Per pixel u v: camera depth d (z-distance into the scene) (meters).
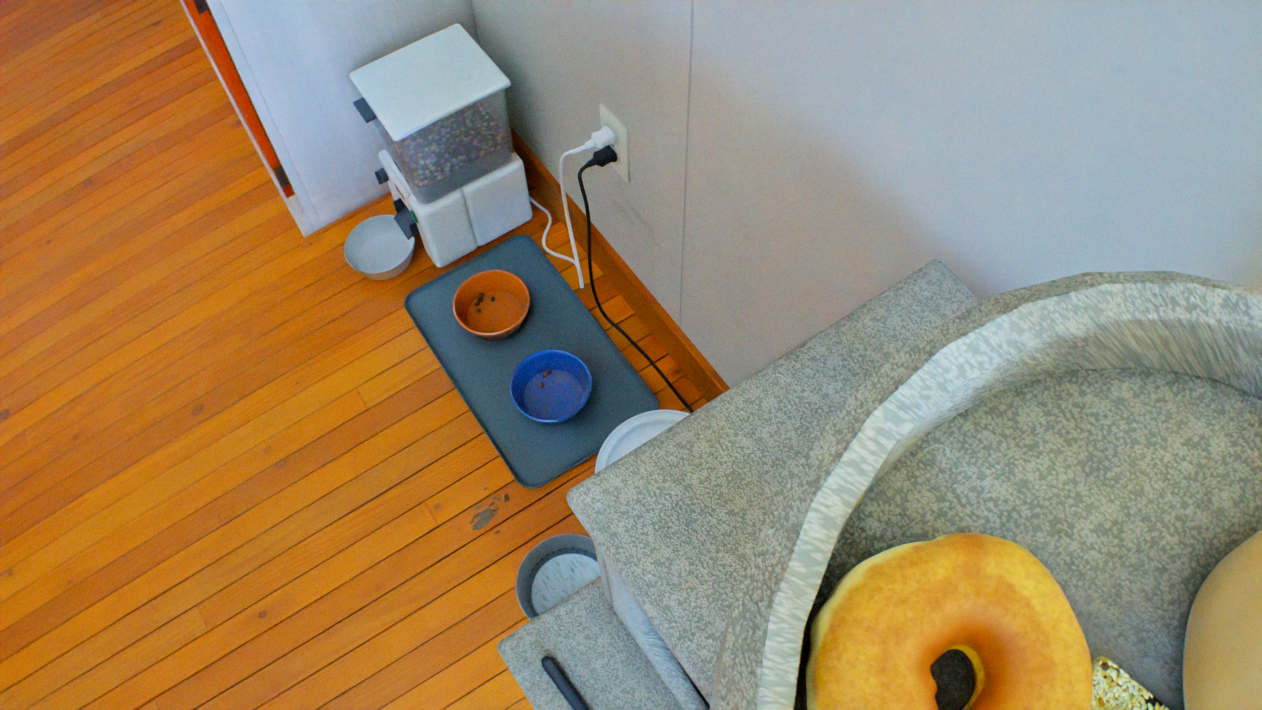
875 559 0.272
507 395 1.509
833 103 0.794
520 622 1.322
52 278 1.646
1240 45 0.425
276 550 1.372
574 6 1.157
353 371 1.536
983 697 0.254
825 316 1.022
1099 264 0.613
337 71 1.445
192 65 1.954
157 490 1.420
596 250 1.592
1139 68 0.495
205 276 1.643
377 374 1.533
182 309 1.603
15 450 1.452
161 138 1.833
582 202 1.562
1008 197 0.662
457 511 1.410
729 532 0.584
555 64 1.327
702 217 1.169
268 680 1.268
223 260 1.660
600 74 1.205
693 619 0.555
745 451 0.613
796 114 0.855
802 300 1.050
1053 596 0.260
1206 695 0.251
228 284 1.632
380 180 1.581
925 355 0.293
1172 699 0.277
